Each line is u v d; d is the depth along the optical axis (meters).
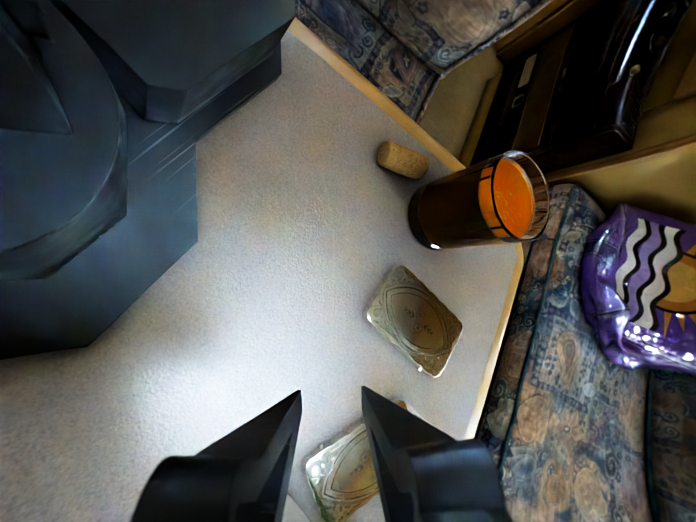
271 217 0.268
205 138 0.247
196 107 0.231
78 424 0.202
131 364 0.216
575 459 0.857
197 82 0.194
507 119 1.219
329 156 0.296
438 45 0.664
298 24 0.292
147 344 0.221
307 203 0.283
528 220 0.293
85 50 0.147
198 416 0.233
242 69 0.238
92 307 0.200
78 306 0.197
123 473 0.211
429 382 0.334
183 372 0.230
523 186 0.293
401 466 0.091
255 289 0.258
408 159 0.309
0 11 0.098
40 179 0.136
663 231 0.919
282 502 0.117
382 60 0.667
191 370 0.233
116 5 0.179
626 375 0.984
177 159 0.228
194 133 0.235
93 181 0.144
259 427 0.116
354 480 0.278
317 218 0.287
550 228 0.943
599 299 0.841
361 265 0.305
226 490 0.078
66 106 0.142
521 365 0.822
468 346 0.363
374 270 0.311
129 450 0.212
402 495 0.114
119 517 0.210
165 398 0.224
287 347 0.267
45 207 0.136
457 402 0.350
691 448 0.939
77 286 0.197
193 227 0.231
